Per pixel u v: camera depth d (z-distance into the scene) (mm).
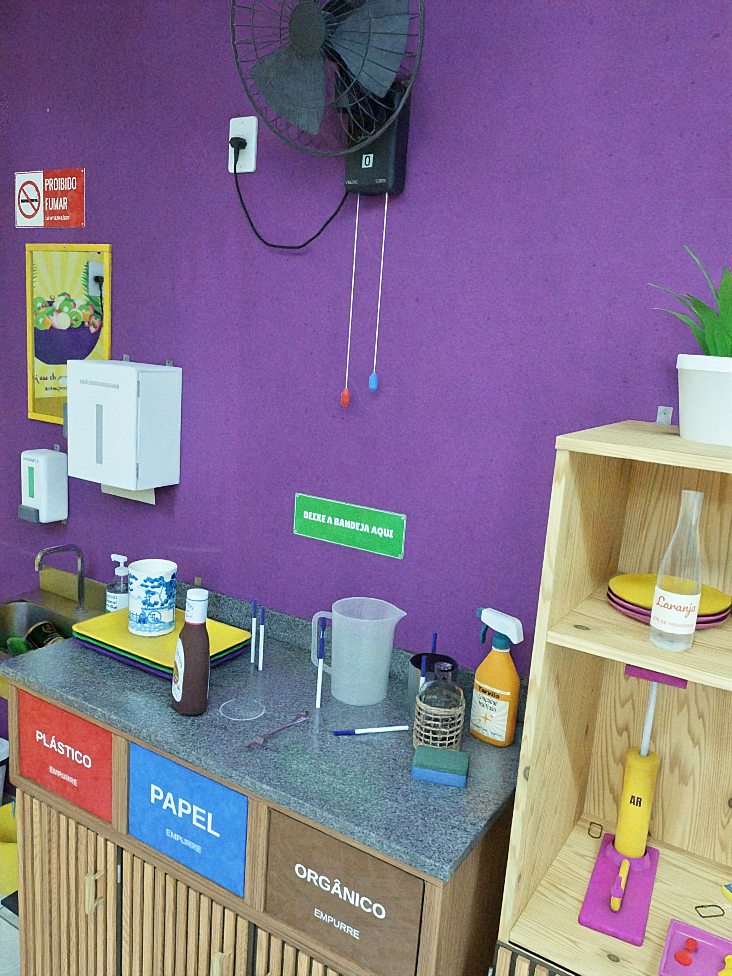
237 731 1457
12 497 2421
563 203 1417
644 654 1051
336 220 1674
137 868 1530
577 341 1436
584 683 1368
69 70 2042
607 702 1487
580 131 1385
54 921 1711
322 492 1789
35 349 2254
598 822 1510
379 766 1374
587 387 1438
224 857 1399
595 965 1158
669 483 1374
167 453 1971
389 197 1600
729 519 1330
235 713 1524
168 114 1883
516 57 1427
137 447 1887
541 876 1332
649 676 1314
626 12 1320
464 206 1517
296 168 1710
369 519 1728
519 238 1468
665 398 1369
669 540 1387
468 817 1246
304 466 1806
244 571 1949
